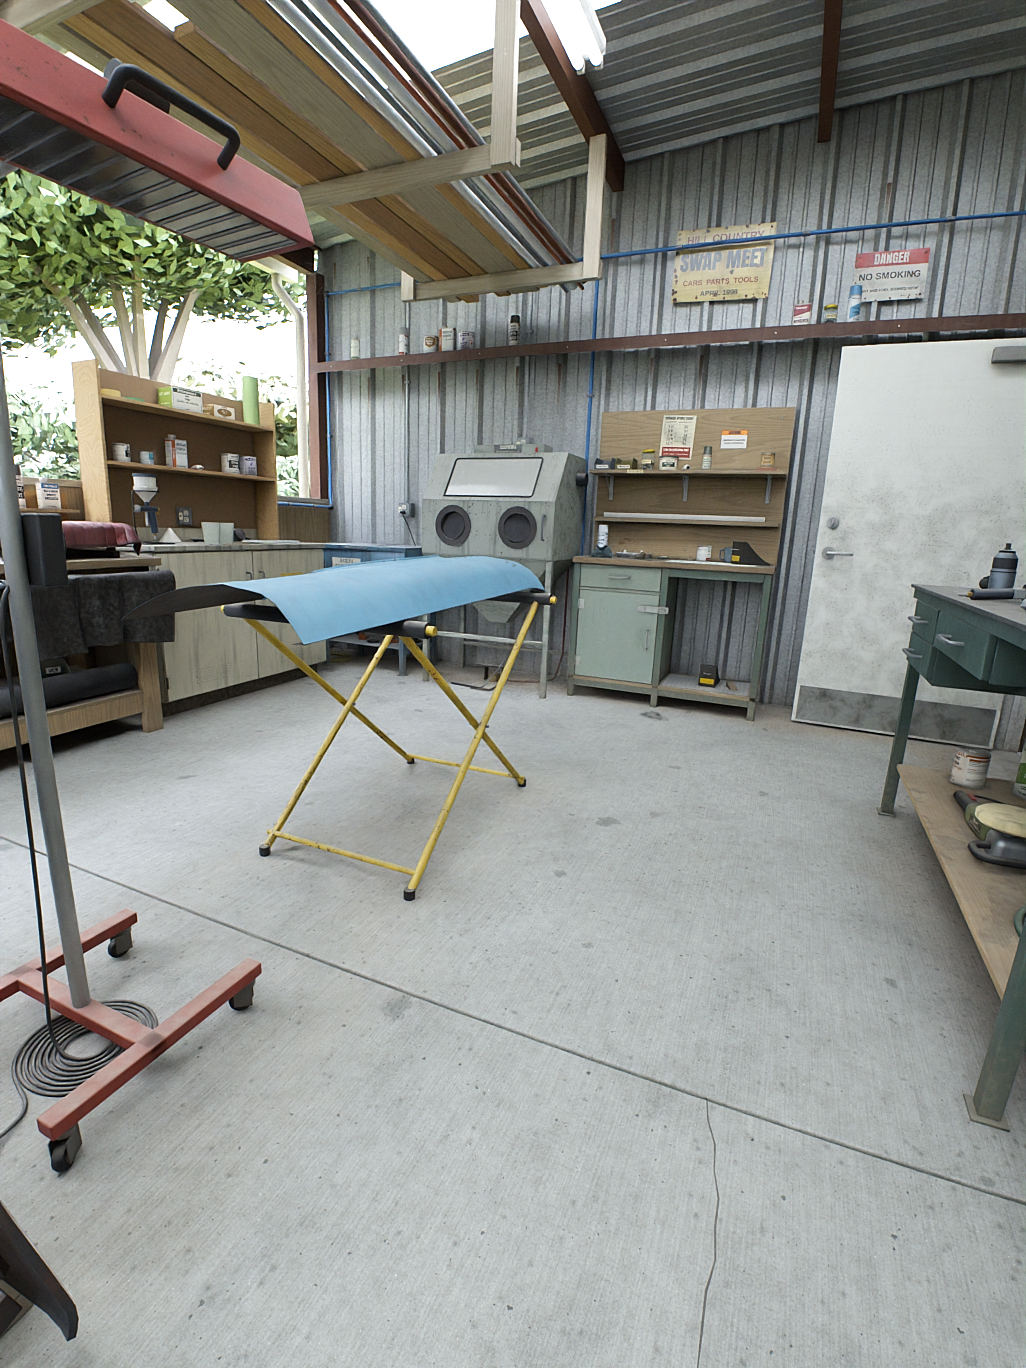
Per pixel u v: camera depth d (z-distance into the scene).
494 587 2.139
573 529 4.112
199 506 3.952
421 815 2.344
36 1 1.656
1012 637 1.291
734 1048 1.314
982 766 2.174
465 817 2.342
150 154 0.660
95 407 3.118
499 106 2.318
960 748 2.232
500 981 1.494
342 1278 0.872
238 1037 1.293
